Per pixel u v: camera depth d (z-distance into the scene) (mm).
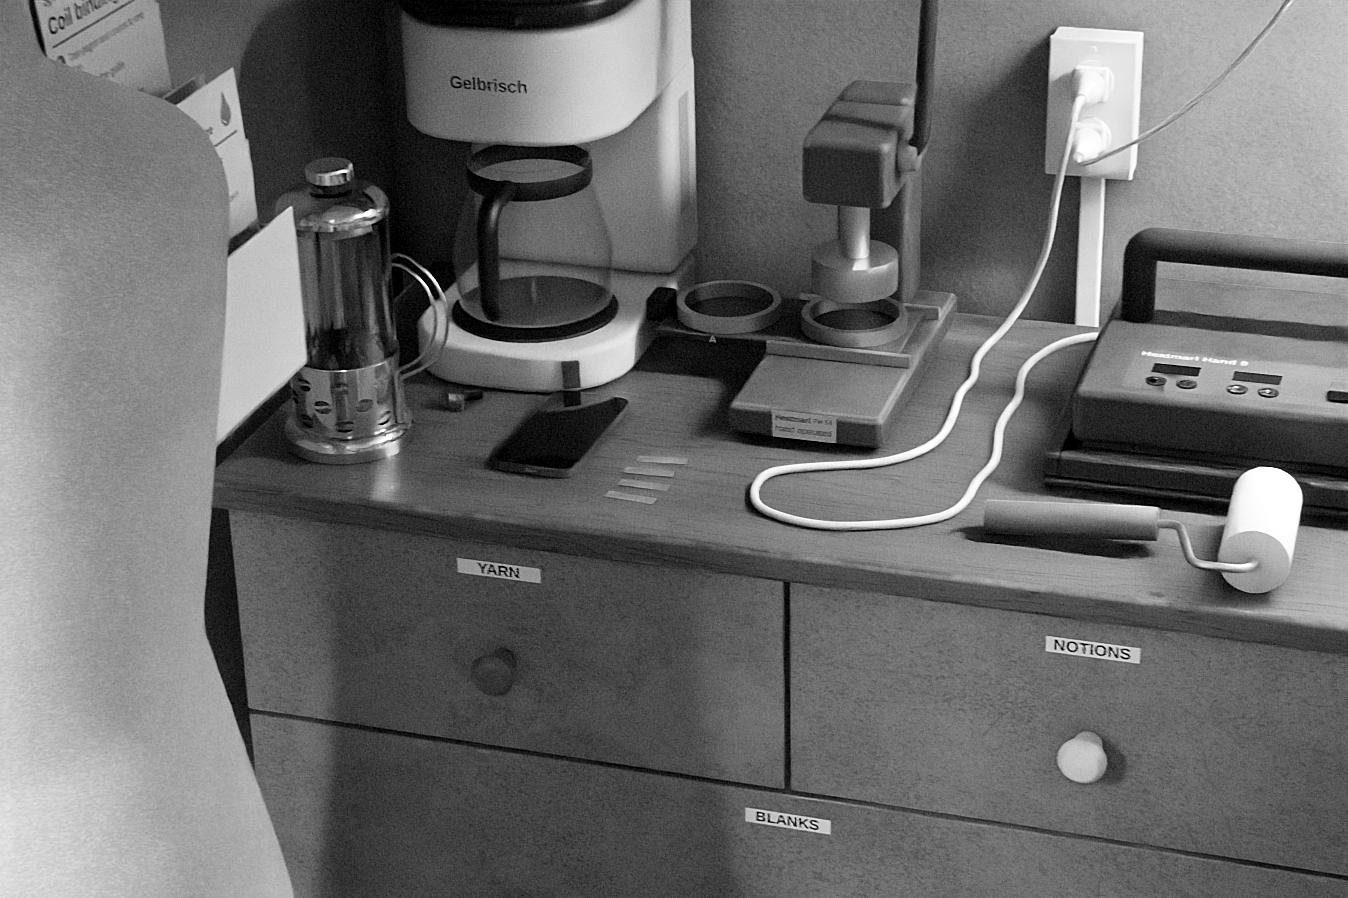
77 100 1328
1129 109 2216
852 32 2294
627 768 2098
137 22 1821
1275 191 2241
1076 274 2323
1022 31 2250
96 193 1286
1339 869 1944
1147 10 2211
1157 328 2116
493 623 2077
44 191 1269
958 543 1969
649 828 2112
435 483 2074
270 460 2116
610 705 2075
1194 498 2006
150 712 1411
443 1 2103
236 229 1858
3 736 1336
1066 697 1953
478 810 2155
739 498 2041
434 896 2204
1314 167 2223
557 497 2049
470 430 2157
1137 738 1949
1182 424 2005
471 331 2235
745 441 2128
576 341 2218
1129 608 1895
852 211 2173
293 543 2102
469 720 2121
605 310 2266
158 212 1307
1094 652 1931
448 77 2129
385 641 2114
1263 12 2184
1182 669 1916
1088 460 2020
